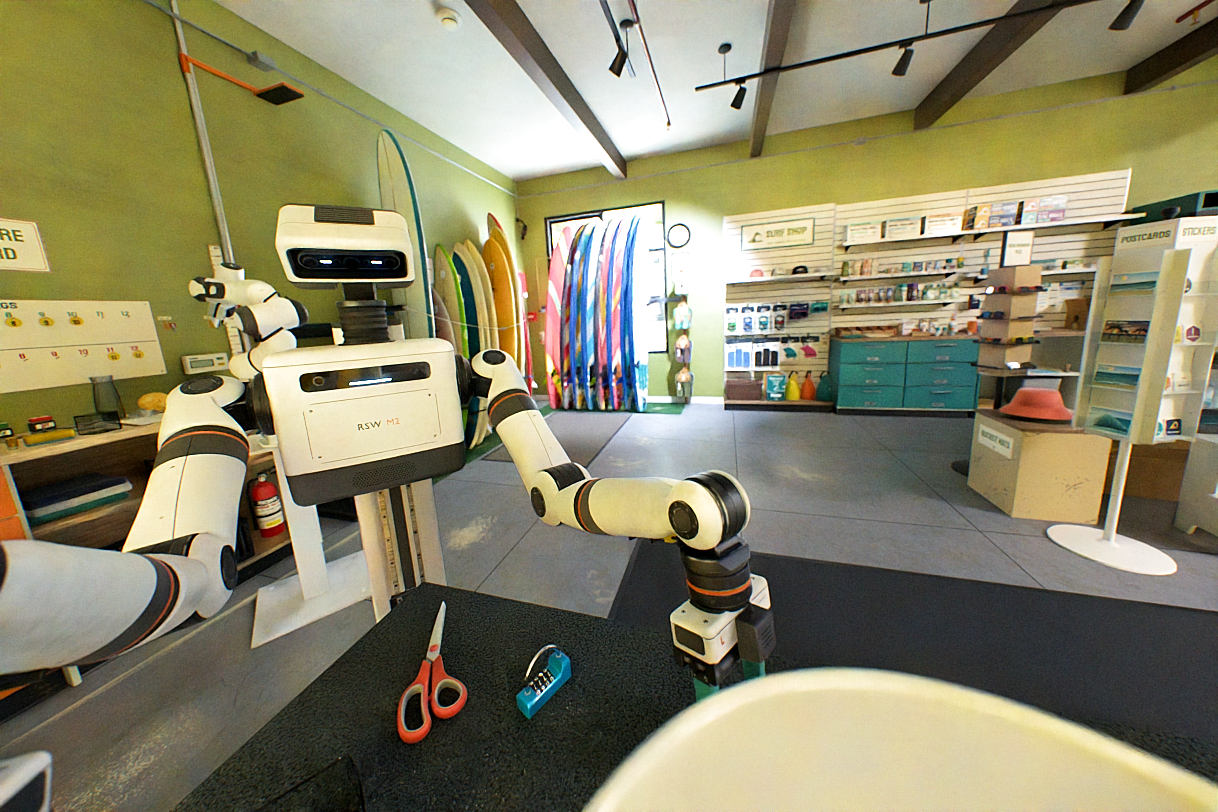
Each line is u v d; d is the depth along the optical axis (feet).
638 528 1.401
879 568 5.861
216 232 7.198
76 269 5.646
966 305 13.269
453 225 13.460
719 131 13.657
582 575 6.096
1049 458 6.682
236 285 4.760
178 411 1.788
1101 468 6.492
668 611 5.251
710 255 15.538
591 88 10.618
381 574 2.916
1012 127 12.151
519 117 11.936
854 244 13.247
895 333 13.382
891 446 10.653
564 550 6.772
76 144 5.647
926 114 12.030
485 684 1.584
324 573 5.955
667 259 16.075
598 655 1.688
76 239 5.646
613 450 11.562
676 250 15.901
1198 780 0.332
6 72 5.098
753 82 10.769
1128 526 6.551
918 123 12.530
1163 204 10.760
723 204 15.056
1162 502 7.207
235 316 4.450
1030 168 12.196
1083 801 0.333
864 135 13.323
